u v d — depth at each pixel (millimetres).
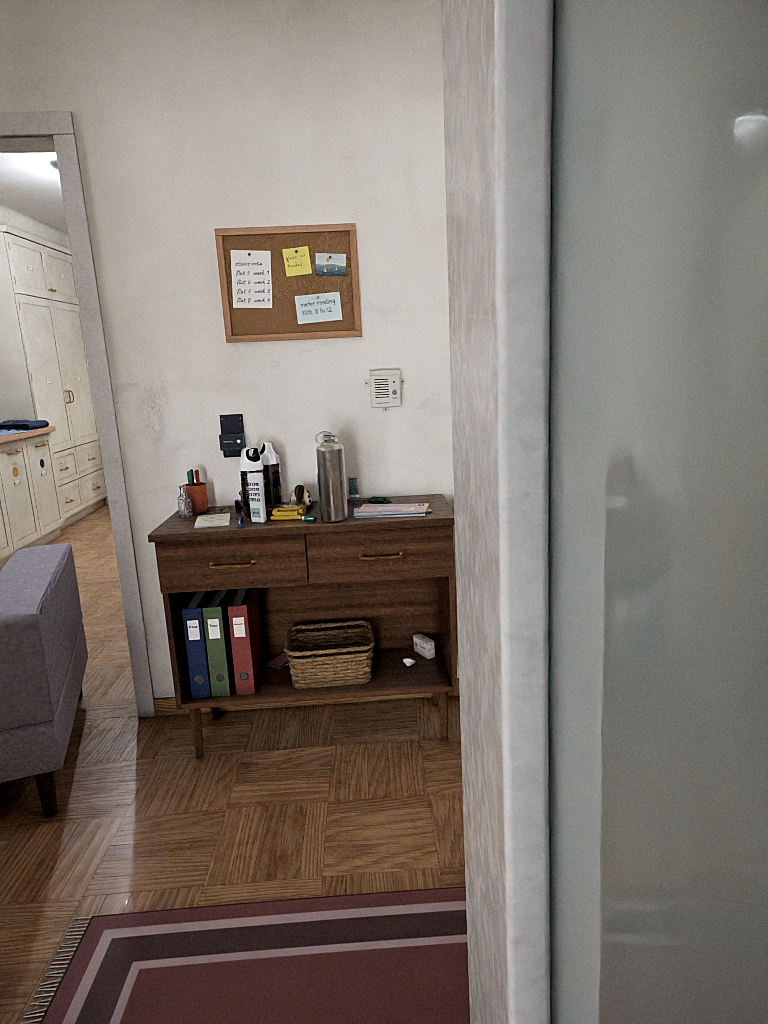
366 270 2306
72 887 1781
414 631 2570
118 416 2378
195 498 2314
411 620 2560
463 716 663
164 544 2097
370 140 2221
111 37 2134
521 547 282
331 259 2283
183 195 2235
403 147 2230
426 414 2418
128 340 2325
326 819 1979
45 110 2169
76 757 2368
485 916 450
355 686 2295
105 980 1505
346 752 2306
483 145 303
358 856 1828
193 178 2225
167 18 2128
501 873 331
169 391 2366
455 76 393
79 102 2168
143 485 2433
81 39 2132
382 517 2142
